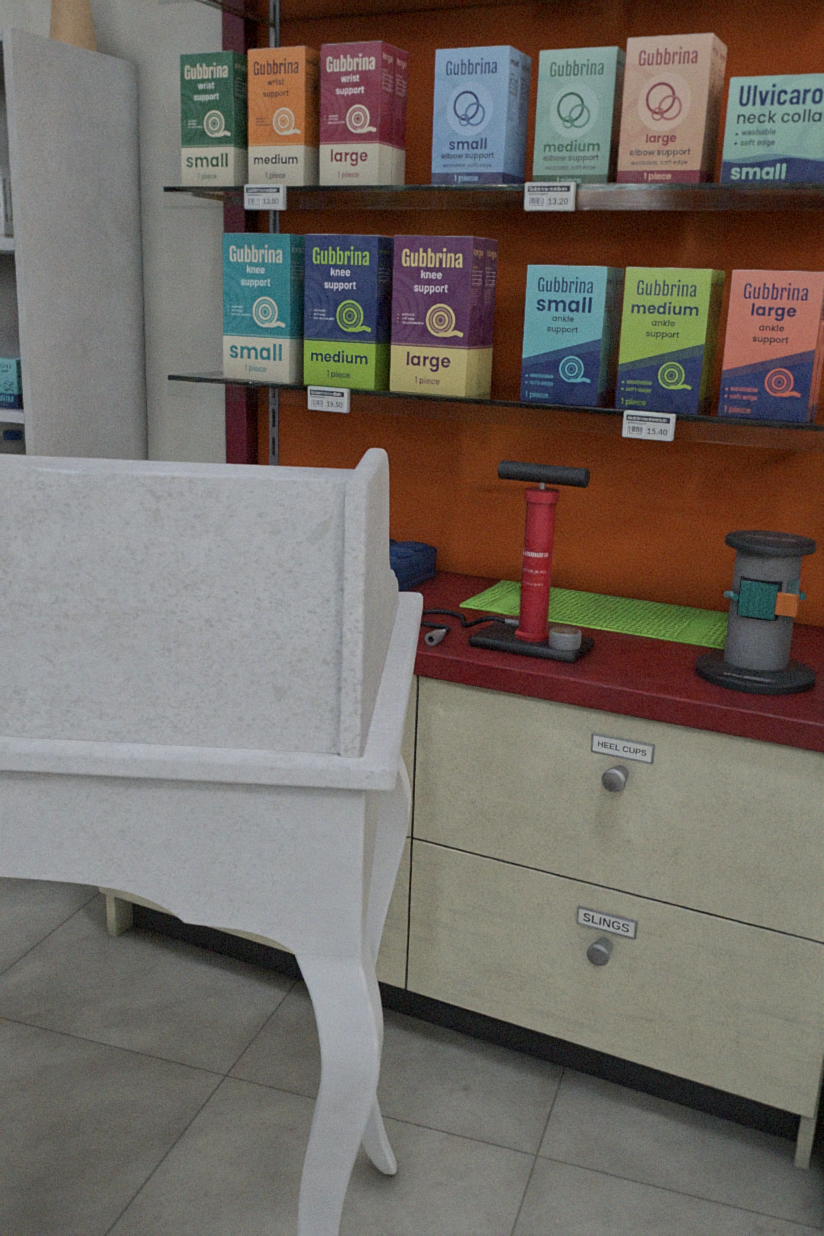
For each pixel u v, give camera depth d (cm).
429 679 156.1
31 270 189.3
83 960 190.7
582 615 173.0
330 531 77.9
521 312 181.6
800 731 133.9
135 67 203.9
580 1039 158.7
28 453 196.6
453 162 156.1
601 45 167.2
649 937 150.4
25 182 185.4
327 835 84.5
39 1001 179.5
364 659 80.2
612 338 157.2
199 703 81.7
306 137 165.5
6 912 204.3
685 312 147.2
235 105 169.2
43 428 197.1
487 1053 171.0
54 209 191.8
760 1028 146.5
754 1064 148.0
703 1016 149.6
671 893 147.6
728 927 145.2
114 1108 156.9
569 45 169.1
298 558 78.5
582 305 152.8
